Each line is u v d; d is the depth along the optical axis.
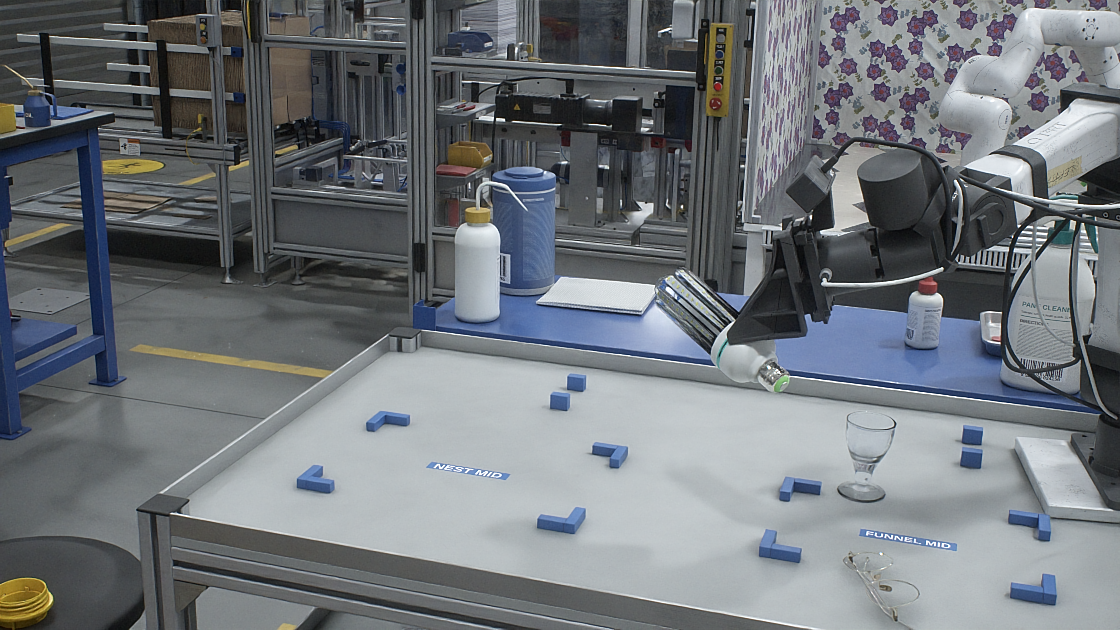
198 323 4.914
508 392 1.783
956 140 4.297
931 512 1.457
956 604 1.265
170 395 4.204
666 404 1.754
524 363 1.896
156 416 4.033
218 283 5.424
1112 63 3.292
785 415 1.725
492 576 1.257
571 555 1.343
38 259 5.714
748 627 1.187
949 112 3.170
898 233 1.225
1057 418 1.701
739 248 4.723
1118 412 1.467
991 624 1.231
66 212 5.651
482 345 1.928
